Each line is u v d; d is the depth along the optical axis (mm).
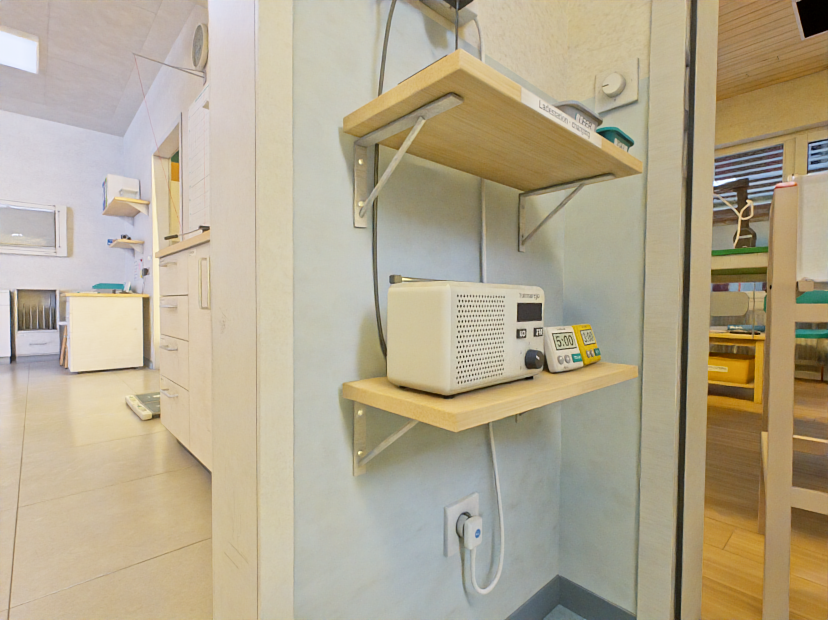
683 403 770
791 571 1055
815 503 802
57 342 4655
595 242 871
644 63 797
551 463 912
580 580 906
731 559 1104
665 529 773
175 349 1705
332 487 538
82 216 5075
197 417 1514
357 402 555
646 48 794
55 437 2059
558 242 907
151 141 4083
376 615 593
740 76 3818
